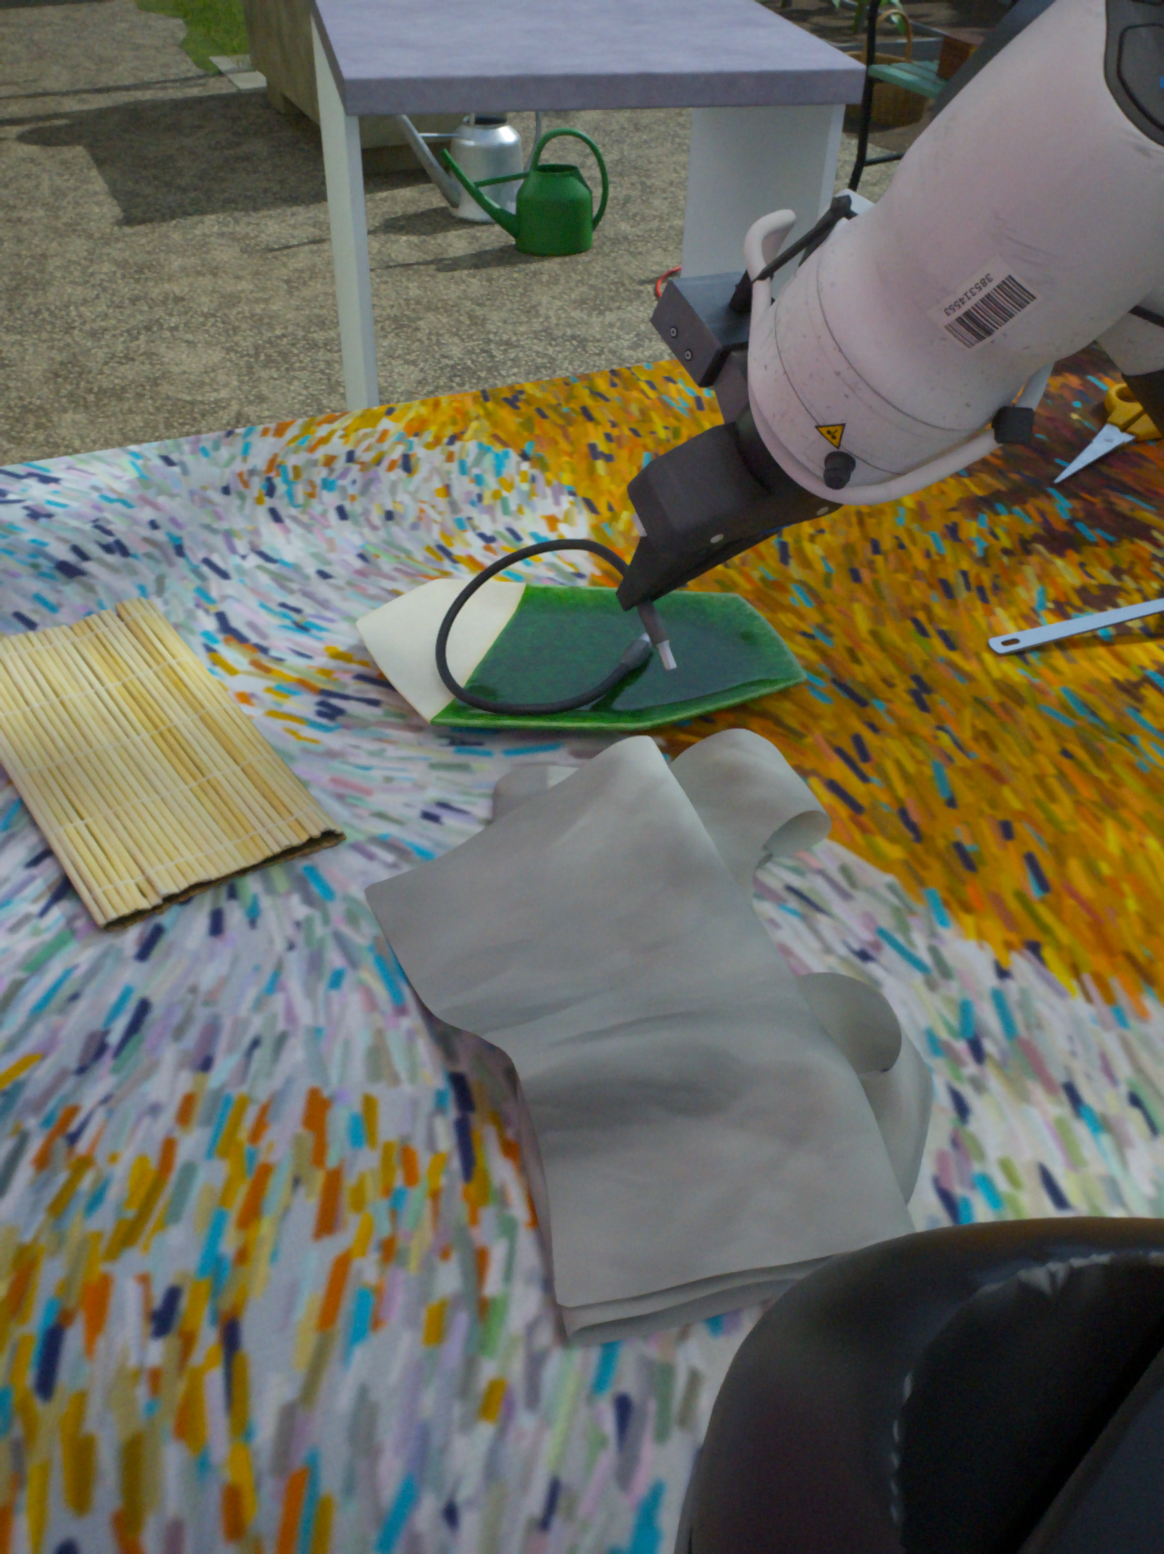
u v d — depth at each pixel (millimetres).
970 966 567
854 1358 124
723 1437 131
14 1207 465
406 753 668
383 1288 445
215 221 3650
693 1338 435
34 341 2960
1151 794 660
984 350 420
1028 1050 532
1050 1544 98
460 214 3712
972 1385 122
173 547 819
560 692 693
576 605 755
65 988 542
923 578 817
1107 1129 504
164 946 562
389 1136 492
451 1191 475
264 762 643
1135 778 670
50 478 884
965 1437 119
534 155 3393
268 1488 395
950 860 618
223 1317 436
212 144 4250
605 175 3465
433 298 3241
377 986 548
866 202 519
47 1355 424
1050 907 596
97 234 3536
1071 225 375
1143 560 842
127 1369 421
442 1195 473
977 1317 125
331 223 2001
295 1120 496
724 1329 438
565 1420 413
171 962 555
